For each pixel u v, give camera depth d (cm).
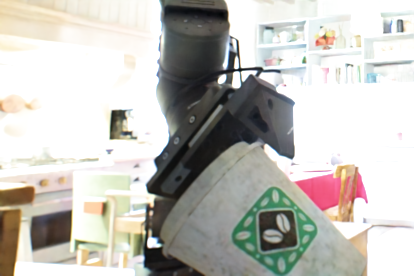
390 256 399.7
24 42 361.1
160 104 43.0
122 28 368.8
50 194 300.4
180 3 42.9
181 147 36.9
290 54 615.9
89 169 329.5
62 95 387.6
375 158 520.7
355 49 578.7
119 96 437.6
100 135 398.3
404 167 507.4
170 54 40.5
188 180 38.7
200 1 44.6
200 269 29.8
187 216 28.3
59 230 317.7
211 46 40.8
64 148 386.0
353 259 30.9
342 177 350.1
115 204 186.9
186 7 42.7
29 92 361.8
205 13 44.1
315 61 618.5
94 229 220.1
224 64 43.4
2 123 342.9
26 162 301.2
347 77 587.3
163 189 37.0
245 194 29.7
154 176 37.0
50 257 297.8
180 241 28.9
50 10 313.8
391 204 506.2
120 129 405.1
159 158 38.4
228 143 37.3
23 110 356.9
